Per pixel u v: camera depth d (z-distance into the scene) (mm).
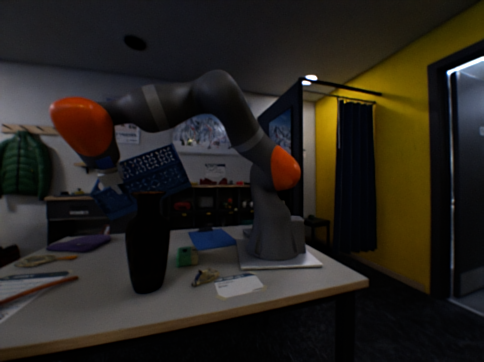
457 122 1534
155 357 1032
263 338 1170
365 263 2192
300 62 2074
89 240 903
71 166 2131
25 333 365
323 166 2932
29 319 404
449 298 1527
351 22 1523
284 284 565
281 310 540
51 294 498
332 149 2746
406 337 1154
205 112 623
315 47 1830
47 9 1373
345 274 622
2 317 405
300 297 517
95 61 2031
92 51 1867
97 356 1025
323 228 2921
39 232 2031
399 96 1848
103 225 2194
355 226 1984
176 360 1017
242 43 1783
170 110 506
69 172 2125
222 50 1882
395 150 1889
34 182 1944
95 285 549
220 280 587
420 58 1666
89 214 1798
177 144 2470
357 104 1994
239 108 545
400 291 1649
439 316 1325
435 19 1462
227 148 2668
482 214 1635
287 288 544
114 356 1029
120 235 1050
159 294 512
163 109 496
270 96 2892
